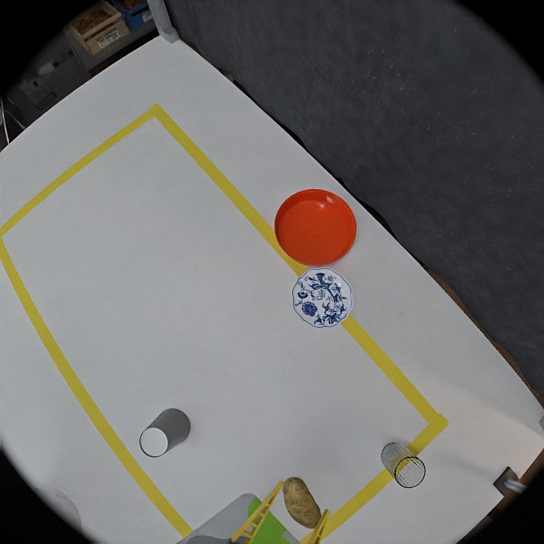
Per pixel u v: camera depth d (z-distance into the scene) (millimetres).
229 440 624
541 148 303
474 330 675
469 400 639
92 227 734
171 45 877
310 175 765
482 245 508
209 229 732
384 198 677
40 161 783
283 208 714
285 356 664
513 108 309
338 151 681
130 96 829
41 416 628
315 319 673
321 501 594
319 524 357
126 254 718
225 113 809
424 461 610
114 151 785
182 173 767
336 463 612
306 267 710
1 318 680
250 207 744
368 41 400
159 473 606
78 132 803
